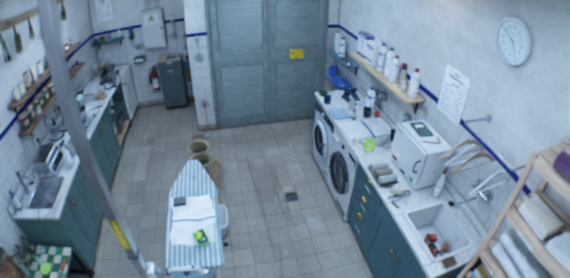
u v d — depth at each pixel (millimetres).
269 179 3773
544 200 1213
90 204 2781
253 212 3328
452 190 2217
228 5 3746
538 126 1309
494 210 1735
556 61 1116
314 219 3242
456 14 1915
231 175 3829
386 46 3039
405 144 2351
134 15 4424
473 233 1885
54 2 686
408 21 2567
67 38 3419
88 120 3173
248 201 3465
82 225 2486
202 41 3926
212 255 1868
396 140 2485
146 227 3089
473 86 1890
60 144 2385
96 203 2942
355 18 3641
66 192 2250
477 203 1929
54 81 789
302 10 3984
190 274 1678
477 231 1894
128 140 4442
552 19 1091
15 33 2029
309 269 2724
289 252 2891
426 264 1730
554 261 906
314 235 3062
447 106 2219
